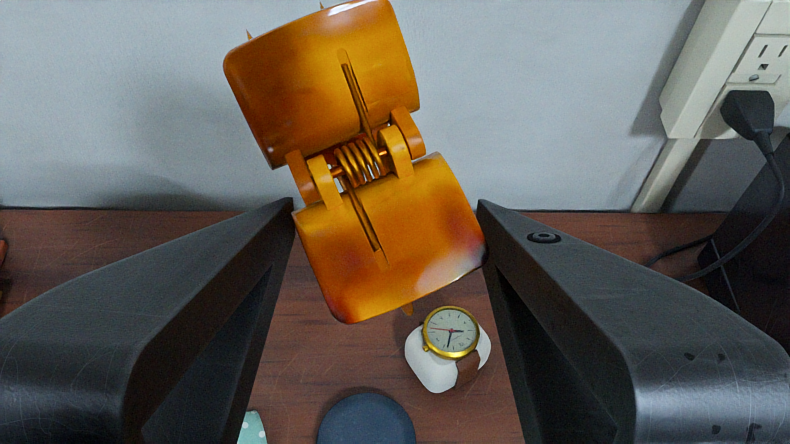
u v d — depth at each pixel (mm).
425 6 422
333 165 181
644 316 84
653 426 73
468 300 514
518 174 561
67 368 71
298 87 118
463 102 491
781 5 384
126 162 529
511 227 123
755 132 418
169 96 475
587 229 562
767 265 448
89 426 70
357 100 122
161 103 480
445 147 530
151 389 77
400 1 418
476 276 528
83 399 70
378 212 125
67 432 70
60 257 515
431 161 130
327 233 124
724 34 400
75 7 412
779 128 527
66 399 70
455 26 435
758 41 402
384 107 126
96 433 70
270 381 466
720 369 74
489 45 449
